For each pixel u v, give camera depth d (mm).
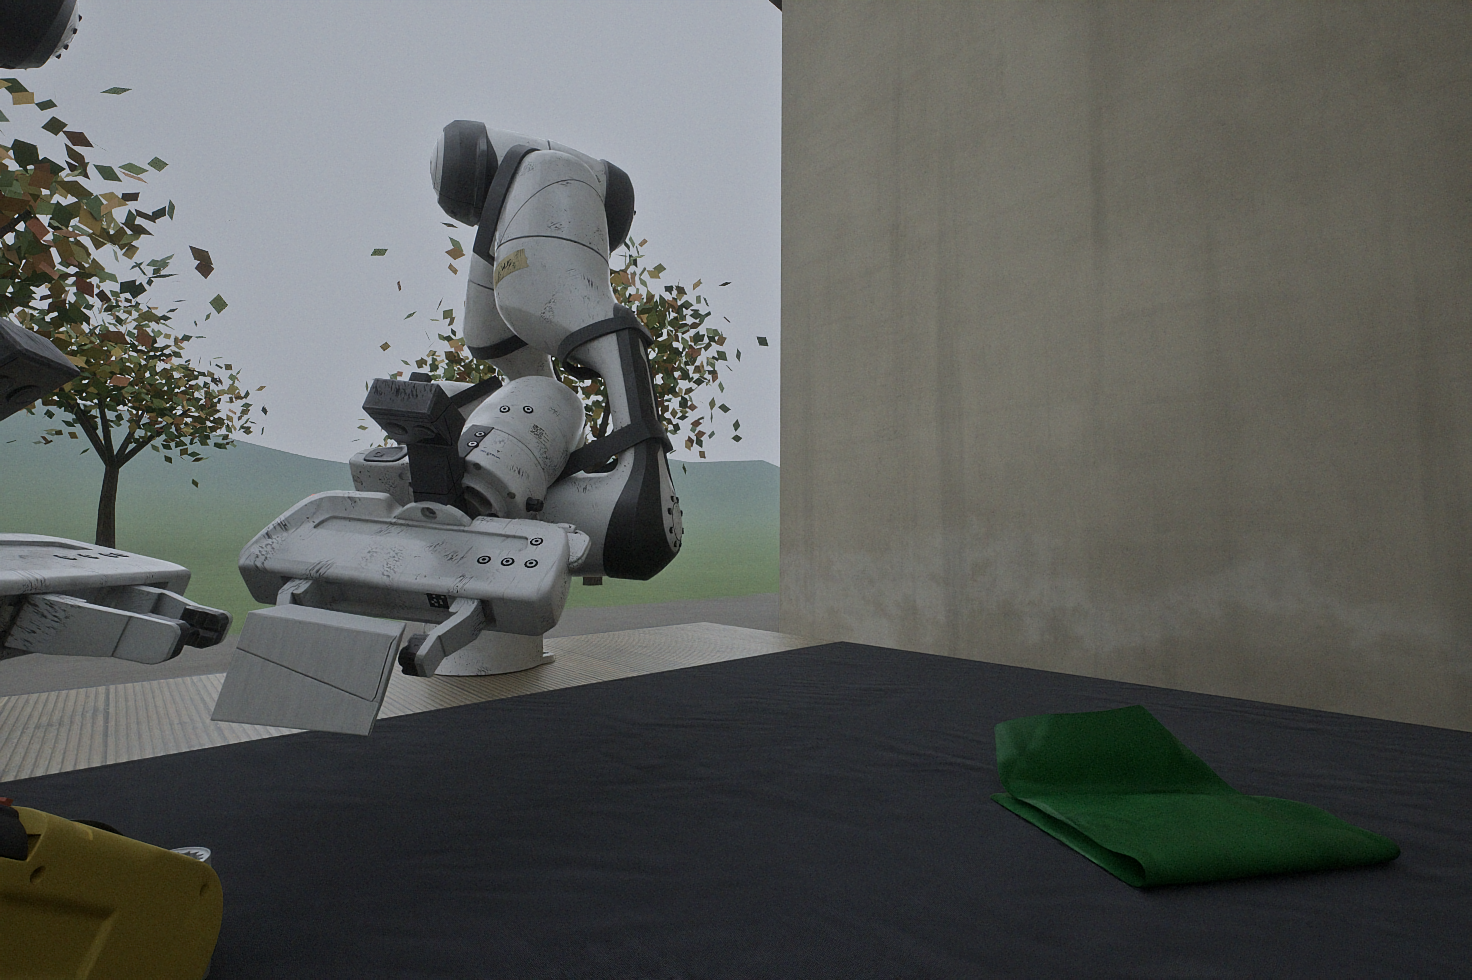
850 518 2177
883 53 2201
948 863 345
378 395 382
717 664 898
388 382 386
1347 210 1332
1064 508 1691
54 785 441
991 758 515
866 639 2102
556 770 479
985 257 1891
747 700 696
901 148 2124
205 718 611
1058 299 1735
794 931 284
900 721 619
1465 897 317
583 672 841
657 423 585
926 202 2044
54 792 429
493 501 458
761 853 354
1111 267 1646
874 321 2158
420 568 391
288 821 389
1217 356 1475
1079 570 1655
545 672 838
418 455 418
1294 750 543
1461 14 1233
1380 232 1295
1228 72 1494
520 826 385
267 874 327
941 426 1958
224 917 290
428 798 425
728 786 451
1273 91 1432
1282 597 1367
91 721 598
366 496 434
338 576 386
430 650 353
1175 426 1525
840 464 2222
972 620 1850
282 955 264
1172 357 1538
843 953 269
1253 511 1411
